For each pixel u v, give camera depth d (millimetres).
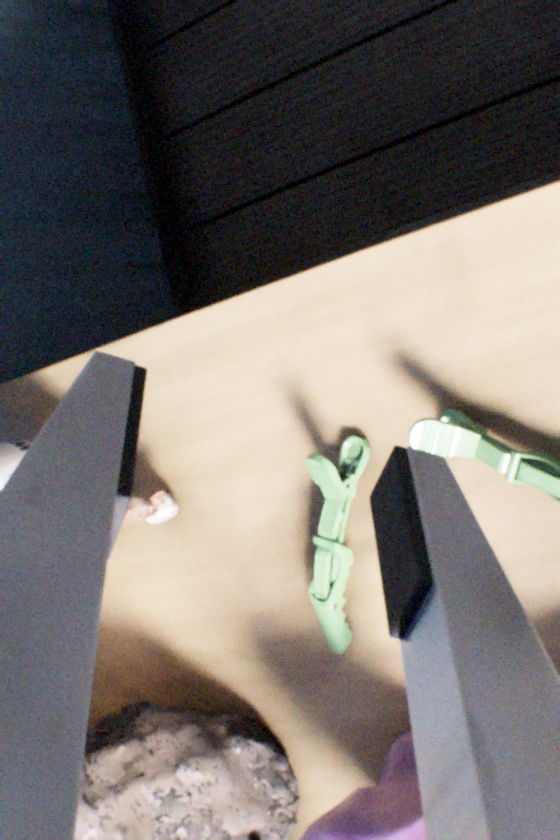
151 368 717
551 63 1461
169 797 649
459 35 1537
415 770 583
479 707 141
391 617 166
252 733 679
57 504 145
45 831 104
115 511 153
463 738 137
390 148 1627
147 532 736
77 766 112
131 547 747
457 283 582
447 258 583
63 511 144
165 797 648
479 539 172
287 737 685
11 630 124
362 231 1673
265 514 675
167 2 1848
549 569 568
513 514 577
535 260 554
